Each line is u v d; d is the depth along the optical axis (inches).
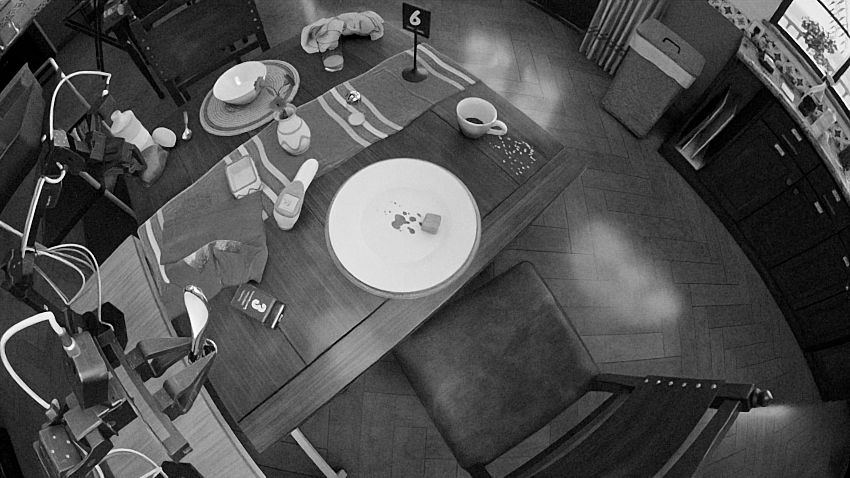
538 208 25.72
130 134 22.29
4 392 36.82
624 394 25.20
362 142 27.55
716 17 42.41
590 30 70.92
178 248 23.26
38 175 10.62
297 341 21.60
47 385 41.14
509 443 29.17
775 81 32.13
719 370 47.75
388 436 45.09
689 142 59.16
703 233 59.06
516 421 29.98
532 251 56.29
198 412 24.99
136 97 72.00
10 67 65.16
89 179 33.94
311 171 24.11
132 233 49.39
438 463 43.68
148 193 25.70
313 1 86.51
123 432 23.06
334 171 26.51
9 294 47.55
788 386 44.47
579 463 19.96
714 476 39.28
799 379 44.68
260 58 32.42
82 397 5.58
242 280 22.38
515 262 55.49
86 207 35.97
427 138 27.91
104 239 48.76
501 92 70.34
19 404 37.10
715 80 50.58
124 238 48.97
